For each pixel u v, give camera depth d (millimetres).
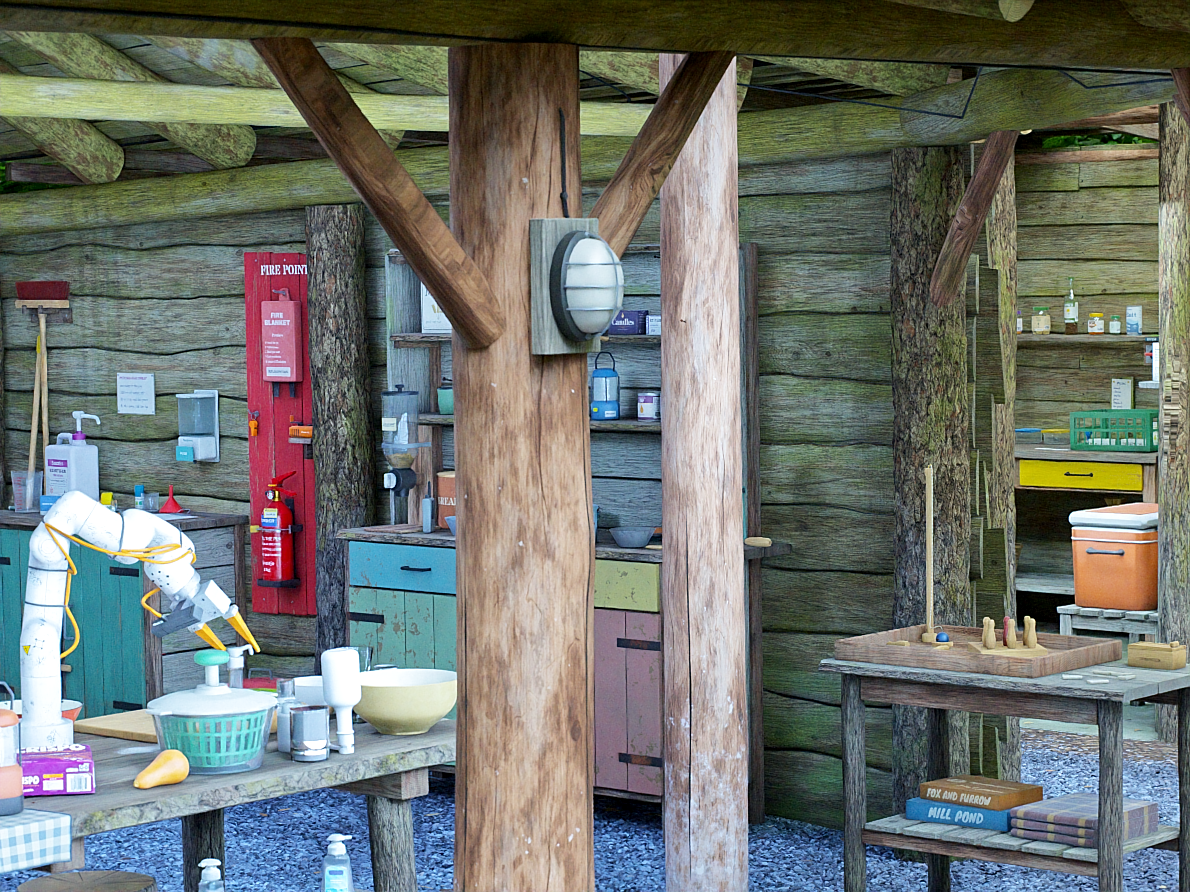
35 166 11558
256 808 9429
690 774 7392
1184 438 10300
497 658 4563
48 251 11290
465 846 4618
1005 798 7347
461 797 4624
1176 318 10272
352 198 9883
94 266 11067
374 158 4315
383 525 9744
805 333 8868
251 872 8450
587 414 4604
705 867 7390
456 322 4505
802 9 4996
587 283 4457
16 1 3760
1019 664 7131
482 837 4589
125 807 5506
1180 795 7287
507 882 4574
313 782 5855
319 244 9927
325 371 9948
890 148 8428
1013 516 9335
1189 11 5713
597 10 4610
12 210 11039
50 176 11614
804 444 8904
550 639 4554
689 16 4782
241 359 10557
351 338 9943
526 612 4547
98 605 10414
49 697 5975
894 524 8457
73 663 10527
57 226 10910
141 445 10958
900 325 8366
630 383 9300
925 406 8345
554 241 4496
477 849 4596
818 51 5104
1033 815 7206
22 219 11013
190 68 10030
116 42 9959
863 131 8442
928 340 8329
